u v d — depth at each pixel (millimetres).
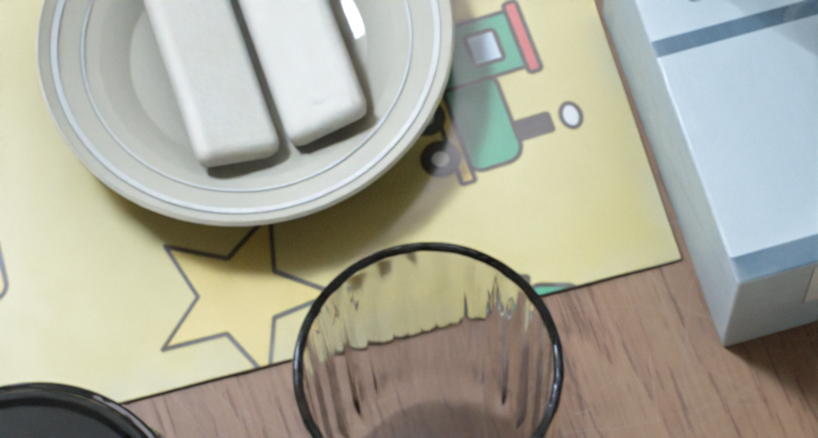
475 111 683
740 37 636
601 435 643
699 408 646
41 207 673
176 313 659
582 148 677
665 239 665
